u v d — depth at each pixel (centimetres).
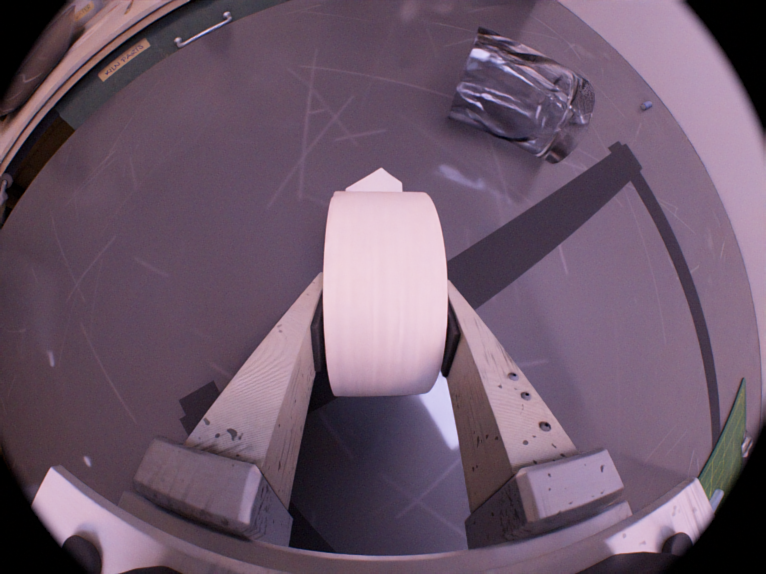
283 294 17.2
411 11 24.6
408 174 19.3
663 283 18.9
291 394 5.9
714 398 16.3
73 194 18.1
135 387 15.2
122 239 17.4
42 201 17.8
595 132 21.9
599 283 18.4
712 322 18.4
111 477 13.0
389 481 15.1
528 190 19.6
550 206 19.4
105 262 16.9
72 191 18.2
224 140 19.4
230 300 17.0
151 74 21.7
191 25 29.1
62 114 22.9
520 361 17.0
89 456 13.1
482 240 18.5
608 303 18.1
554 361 17.0
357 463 15.3
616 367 17.0
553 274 18.3
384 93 20.9
